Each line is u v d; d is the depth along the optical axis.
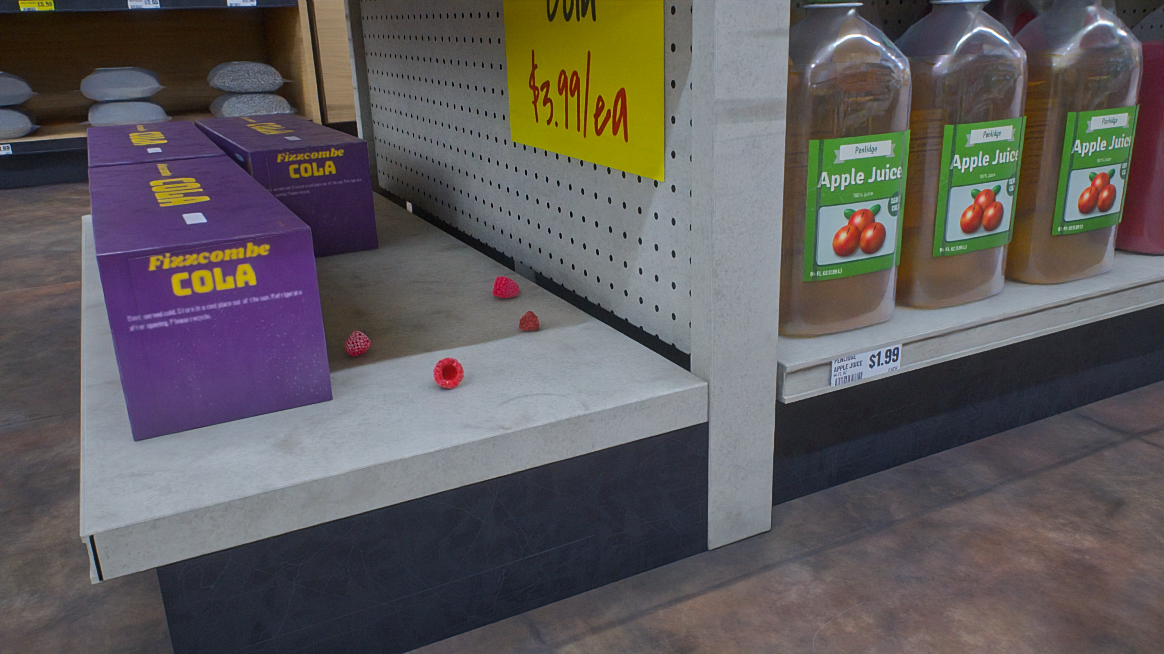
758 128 0.622
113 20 2.900
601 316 0.954
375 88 1.389
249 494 0.529
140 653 0.614
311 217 1.026
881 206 0.732
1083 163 0.827
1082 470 0.814
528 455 0.610
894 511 0.757
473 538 0.607
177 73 3.023
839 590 0.658
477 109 1.029
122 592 0.681
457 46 1.050
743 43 0.598
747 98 0.611
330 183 1.026
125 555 0.505
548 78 0.852
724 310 0.651
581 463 0.632
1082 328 0.905
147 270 0.572
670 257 0.717
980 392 0.858
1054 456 0.840
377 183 1.469
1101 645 0.595
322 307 0.863
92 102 2.934
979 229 0.794
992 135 0.770
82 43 2.878
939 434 0.847
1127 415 0.917
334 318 0.831
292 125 1.198
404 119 1.284
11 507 0.806
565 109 0.832
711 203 0.623
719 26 0.586
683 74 0.657
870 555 0.698
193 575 0.526
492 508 0.608
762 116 0.620
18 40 2.800
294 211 1.015
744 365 0.674
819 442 0.776
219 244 0.588
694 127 0.625
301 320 0.626
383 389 0.669
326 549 0.560
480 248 1.246
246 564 0.539
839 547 0.710
